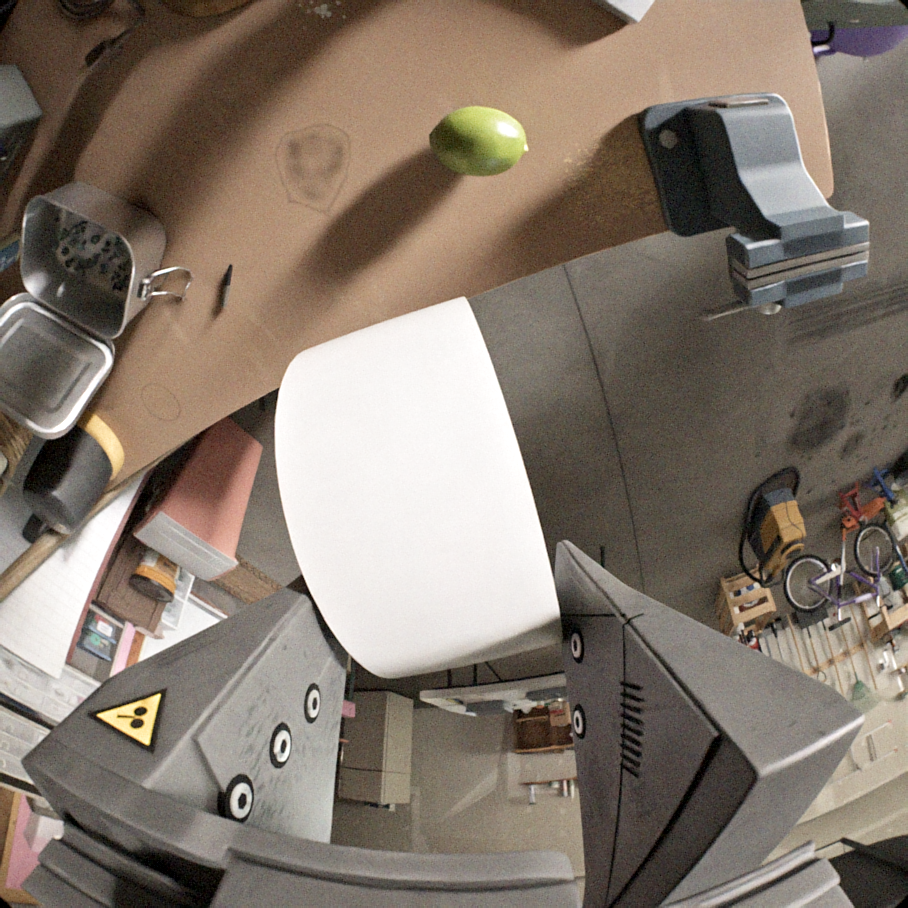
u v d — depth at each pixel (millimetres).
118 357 417
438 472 67
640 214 316
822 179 244
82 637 1506
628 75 223
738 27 159
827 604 3440
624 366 1417
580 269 1168
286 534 2211
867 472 1844
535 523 66
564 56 218
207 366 438
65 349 300
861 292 1044
